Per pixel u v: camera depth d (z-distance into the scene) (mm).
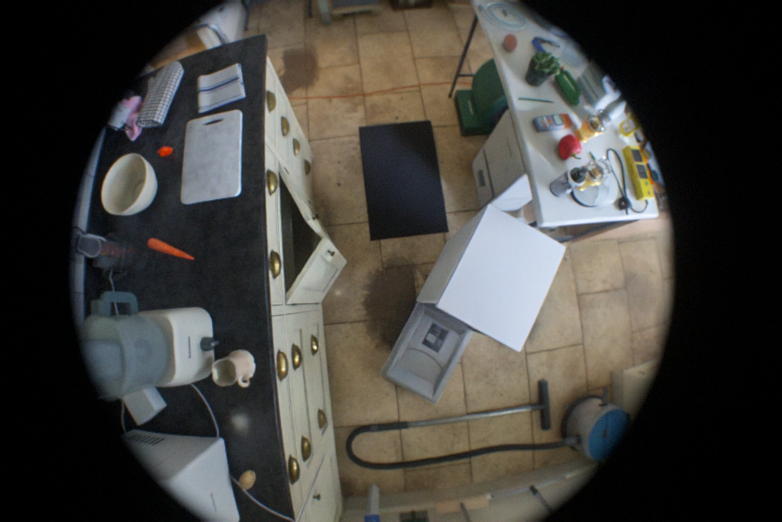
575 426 1323
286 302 947
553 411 1493
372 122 1769
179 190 778
